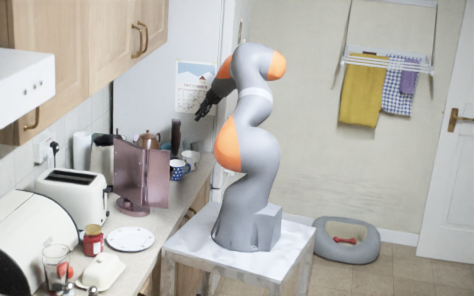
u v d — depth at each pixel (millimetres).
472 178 4133
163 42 3177
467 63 3886
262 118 2506
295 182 4541
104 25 2415
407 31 4040
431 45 4041
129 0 2635
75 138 2981
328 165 4449
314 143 4414
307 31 4162
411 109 4203
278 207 2484
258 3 4162
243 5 3383
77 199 2516
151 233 2573
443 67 4072
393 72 4045
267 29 4208
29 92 1665
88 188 2508
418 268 4254
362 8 4046
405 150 4305
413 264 4295
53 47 2034
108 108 3487
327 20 4113
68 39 2131
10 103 1580
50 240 2302
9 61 1677
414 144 4279
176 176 3054
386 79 4077
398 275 4159
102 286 2223
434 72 4094
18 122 1883
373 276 4127
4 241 2152
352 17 4077
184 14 3200
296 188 4555
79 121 3131
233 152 2357
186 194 2946
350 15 4075
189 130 3409
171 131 3199
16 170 2588
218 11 3161
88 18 2264
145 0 2830
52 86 1789
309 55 4213
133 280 2296
